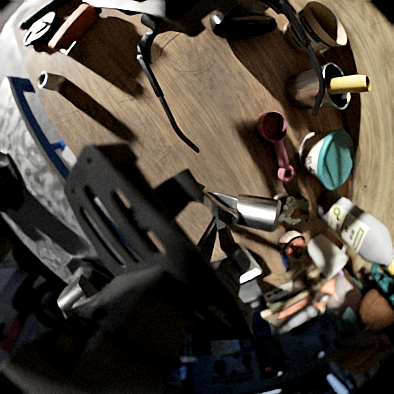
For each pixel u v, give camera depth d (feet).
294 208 0.799
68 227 1.021
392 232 0.415
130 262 0.210
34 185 0.840
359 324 0.678
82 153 0.168
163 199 0.236
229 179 0.782
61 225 1.011
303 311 1.919
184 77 0.562
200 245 0.433
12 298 3.103
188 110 0.630
